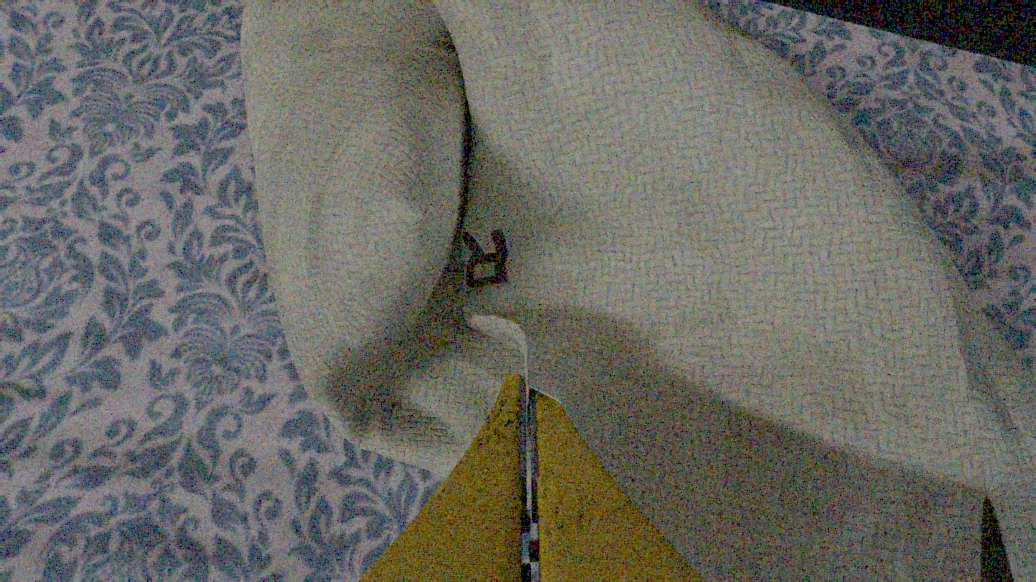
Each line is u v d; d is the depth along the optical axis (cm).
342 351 19.8
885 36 33.4
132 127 28.2
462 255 22.5
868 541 16.7
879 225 18.6
